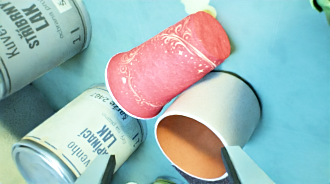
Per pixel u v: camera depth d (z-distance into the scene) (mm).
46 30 354
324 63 278
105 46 414
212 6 303
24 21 338
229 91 306
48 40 358
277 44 290
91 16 397
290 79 302
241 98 307
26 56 340
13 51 328
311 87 296
